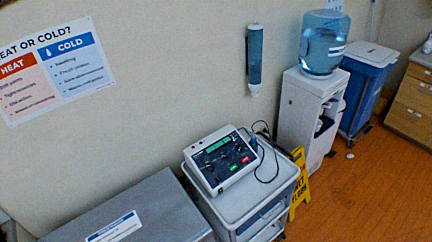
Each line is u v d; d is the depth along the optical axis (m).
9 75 0.619
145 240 0.801
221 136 1.114
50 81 0.715
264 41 1.289
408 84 1.866
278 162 1.116
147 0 0.796
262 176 1.057
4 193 0.755
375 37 2.370
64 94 0.766
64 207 0.979
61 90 0.753
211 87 1.206
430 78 1.681
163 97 1.048
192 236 0.807
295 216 1.655
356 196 1.728
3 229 0.743
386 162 1.957
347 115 2.007
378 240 1.431
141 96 0.974
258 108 1.583
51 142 0.812
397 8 2.108
